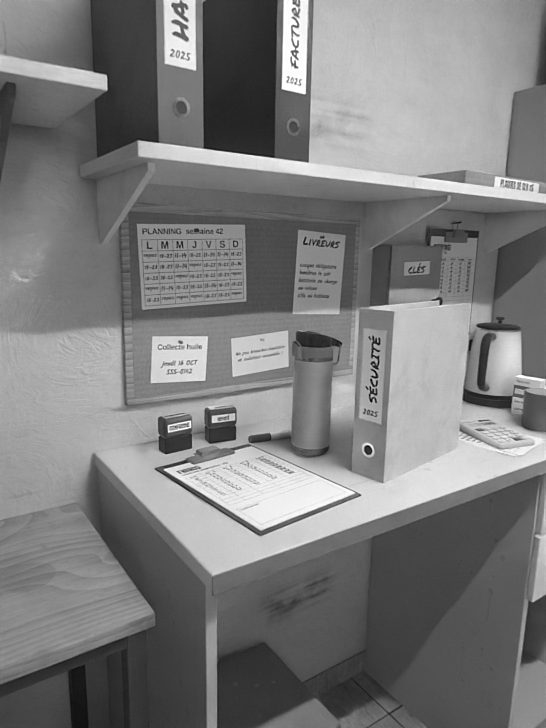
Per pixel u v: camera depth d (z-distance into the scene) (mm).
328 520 857
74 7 965
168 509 884
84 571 884
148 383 1154
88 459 1126
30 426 1050
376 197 1279
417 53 1426
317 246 1337
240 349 1266
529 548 1229
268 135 918
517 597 1266
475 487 1003
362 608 1703
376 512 886
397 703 1630
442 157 1545
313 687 1631
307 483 979
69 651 723
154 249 1109
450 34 1479
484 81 1586
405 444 1029
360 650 1734
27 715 1151
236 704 1246
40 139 972
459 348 1119
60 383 1067
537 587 1241
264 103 918
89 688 1221
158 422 1123
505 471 1065
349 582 1647
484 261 1734
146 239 1096
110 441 1146
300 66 908
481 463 1104
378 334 963
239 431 1275
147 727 826
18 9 919
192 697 820
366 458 1018
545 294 1641
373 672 1717
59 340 1052
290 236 1288
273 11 874
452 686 1455
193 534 808
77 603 803
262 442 1204
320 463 1089
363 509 896
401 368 977
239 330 1256
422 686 1547
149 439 1195
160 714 952
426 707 1542
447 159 1558
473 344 1560
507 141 1692
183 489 959
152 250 1107
